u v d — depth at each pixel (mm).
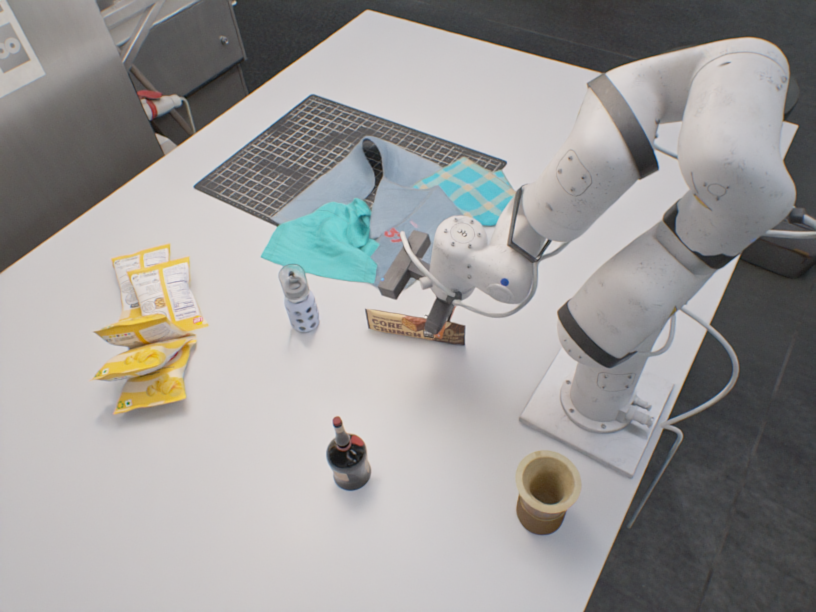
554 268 1262
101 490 1001
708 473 1918
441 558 911
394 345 1157
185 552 933
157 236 1371
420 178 1450
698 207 623
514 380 1098
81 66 1563
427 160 1490
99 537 953
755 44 587
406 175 1458
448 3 3940
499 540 924
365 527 945
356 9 3941
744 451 1959
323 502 972
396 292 973
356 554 920
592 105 647
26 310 1250
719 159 537
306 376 1122
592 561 900
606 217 1350
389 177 1429
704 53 614
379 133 1574
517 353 1134
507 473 990
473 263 849
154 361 1022
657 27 3638
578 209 679
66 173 1642
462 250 849
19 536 960
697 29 3602
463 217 875
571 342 800
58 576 920
